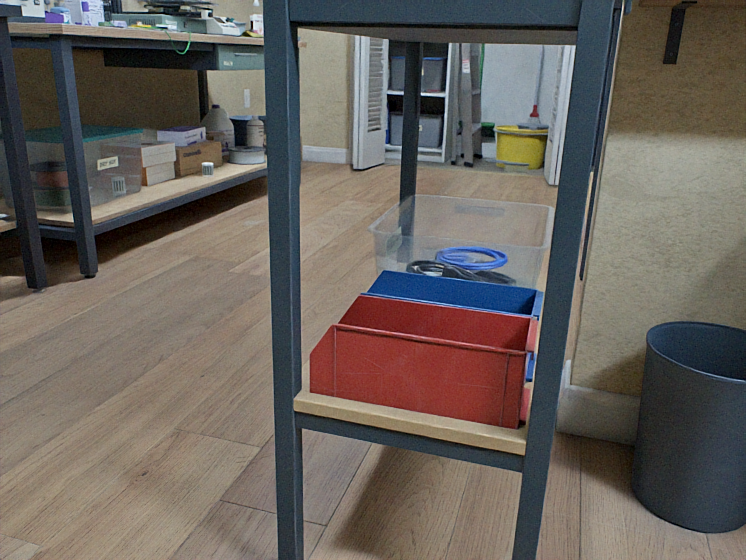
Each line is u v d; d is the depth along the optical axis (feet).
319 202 10.425
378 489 3.555
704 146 3.436
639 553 3.146
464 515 3.372
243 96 13.333
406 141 4.077
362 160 13.207
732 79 3.302
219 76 12.347
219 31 9.044
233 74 12.836
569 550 3.152
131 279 6.682
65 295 6.197
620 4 6.053
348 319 2.863
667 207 3.586
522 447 2.349
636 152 3.545
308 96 14.067
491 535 3.236
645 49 3.377
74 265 7.059
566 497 3.535
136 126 10.184
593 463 3.842
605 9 1.829
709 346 3.610
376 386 2.536
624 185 3.617
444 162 14.801
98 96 9.293
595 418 4.056
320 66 13.778
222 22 9.160
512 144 14.039
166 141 9.395
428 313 2.741
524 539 2.467
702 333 3.603
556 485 3.633
